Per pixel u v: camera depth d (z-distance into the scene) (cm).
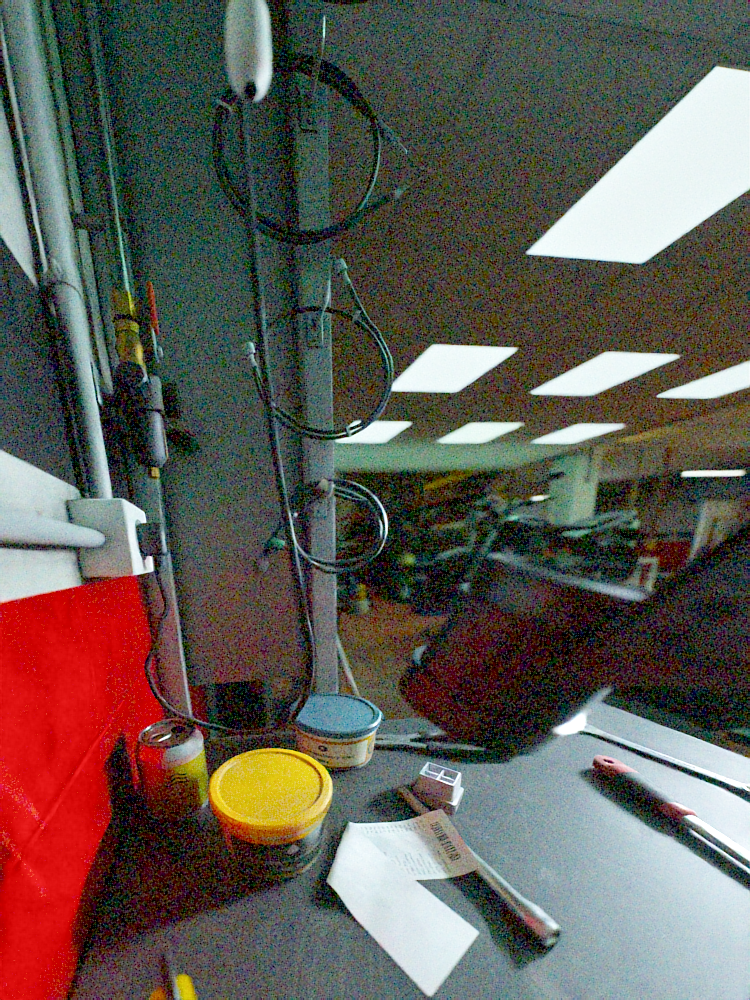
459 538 673.5
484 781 37.5
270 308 48.9
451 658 16.8
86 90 33.6
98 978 21.1
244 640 60.2
